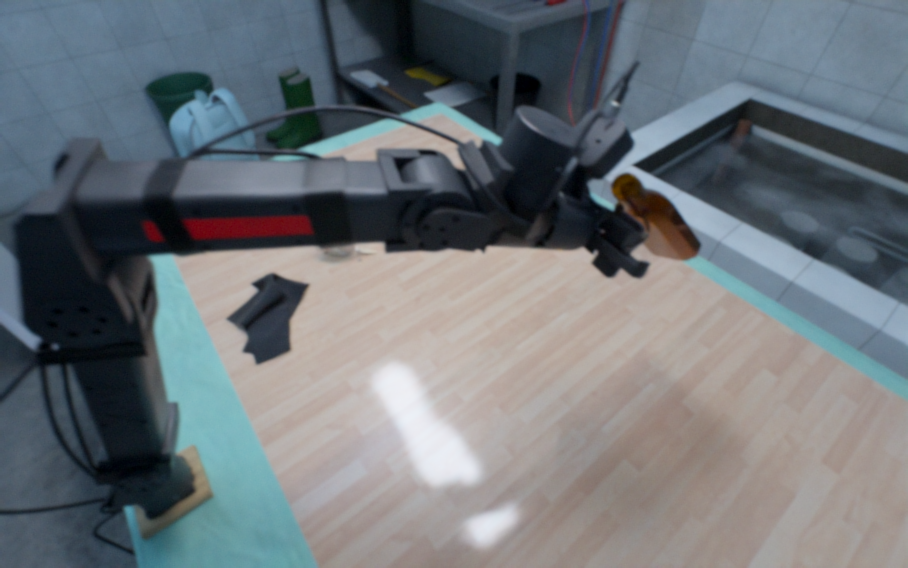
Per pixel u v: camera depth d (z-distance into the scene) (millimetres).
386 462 585
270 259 856
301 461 586
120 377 361
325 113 2895
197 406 641
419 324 746
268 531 529
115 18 2000
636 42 1758
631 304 778
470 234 342
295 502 551
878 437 610
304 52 2603
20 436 1373
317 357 700
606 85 1949
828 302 830
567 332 735
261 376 675
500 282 814
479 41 2446
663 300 784
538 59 2180
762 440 607
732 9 1457
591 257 861
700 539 523
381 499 553
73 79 2026
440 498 554
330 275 826
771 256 913
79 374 346
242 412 635
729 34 1496
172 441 474
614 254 397
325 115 2875
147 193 267
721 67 1559
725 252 948
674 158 1322
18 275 257
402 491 560
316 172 312
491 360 696
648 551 514
